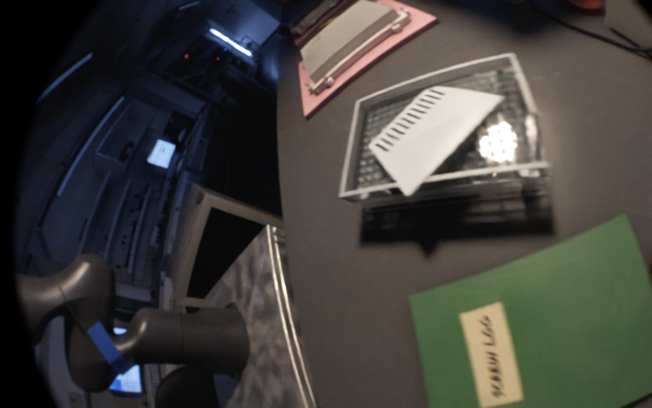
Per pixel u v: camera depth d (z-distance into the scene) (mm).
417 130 223
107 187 1511
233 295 517
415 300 217
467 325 183
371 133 276
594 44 149
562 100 178
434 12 332
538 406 126
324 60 397
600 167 148
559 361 130
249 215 953
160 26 2678
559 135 177
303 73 536
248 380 410
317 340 289
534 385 135
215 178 3172
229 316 449
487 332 171
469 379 167
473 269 205
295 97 535
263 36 5929
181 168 1807
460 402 164
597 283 127
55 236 942
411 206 256
